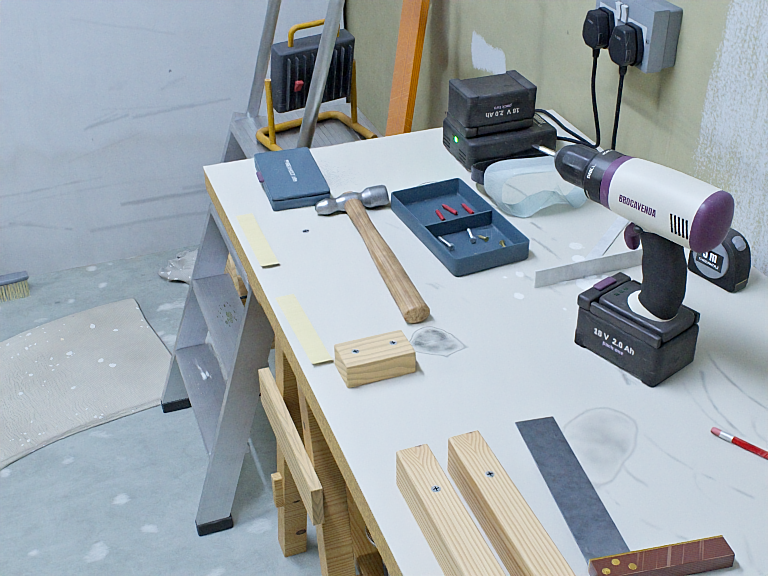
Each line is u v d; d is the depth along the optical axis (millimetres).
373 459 1004
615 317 1098
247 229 1388
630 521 932
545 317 1208
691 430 1037
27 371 2422
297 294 1254
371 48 2620
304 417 1461
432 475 922
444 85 2202
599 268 1283
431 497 899
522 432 1032
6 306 2667
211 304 2039
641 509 945
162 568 1919
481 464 934
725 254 1230
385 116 2622
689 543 888
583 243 1353
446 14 2115
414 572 884
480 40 1982
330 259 1323
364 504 971
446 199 1454
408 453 947
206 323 2015
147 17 2547
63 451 2194
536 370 1122
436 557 892
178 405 2298
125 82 2611
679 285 1055
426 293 1254
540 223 1399
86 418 2273
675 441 1023
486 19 1938
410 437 1031
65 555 1947
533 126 1552
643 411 1063
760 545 907
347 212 1403
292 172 1483
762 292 1250
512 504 891
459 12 2051
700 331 1182
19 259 2757
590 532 911
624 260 1291
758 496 958
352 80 1846
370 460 1003
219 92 2715
